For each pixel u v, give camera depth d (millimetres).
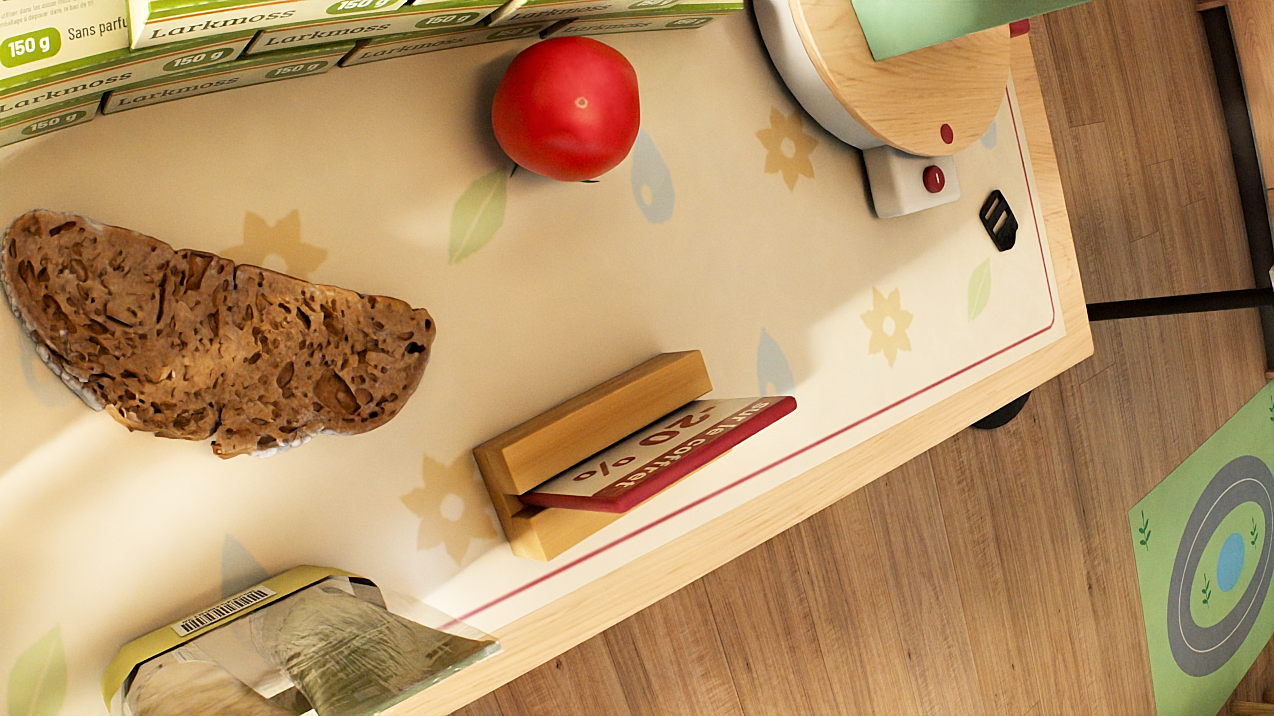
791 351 555
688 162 506
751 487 530
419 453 393
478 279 417
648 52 488
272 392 333
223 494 328
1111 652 2393
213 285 317
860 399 595
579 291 456
